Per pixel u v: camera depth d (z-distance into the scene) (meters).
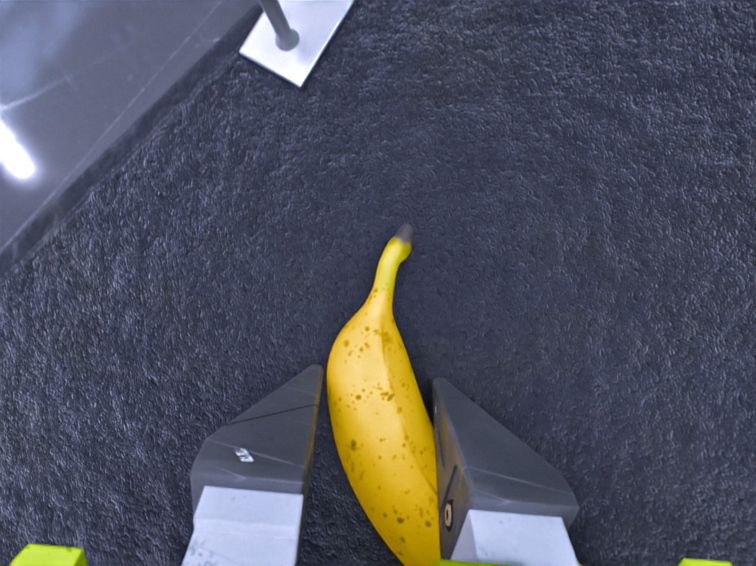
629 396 0.177
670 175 0.181
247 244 0.193
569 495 0.117
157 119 0.200
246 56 0.195
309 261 0.191
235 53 0.198
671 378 0.176
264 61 0.193
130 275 0.197
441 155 0.189
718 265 0.177
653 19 0.185
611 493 0.176
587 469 0.177
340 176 0.192
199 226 0.196
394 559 0.181
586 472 0.177
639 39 0.185
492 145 0.187
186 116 0.199
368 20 0.194
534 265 0.183
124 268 0.197
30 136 0.209
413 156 0.190
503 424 0.181
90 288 0.198
